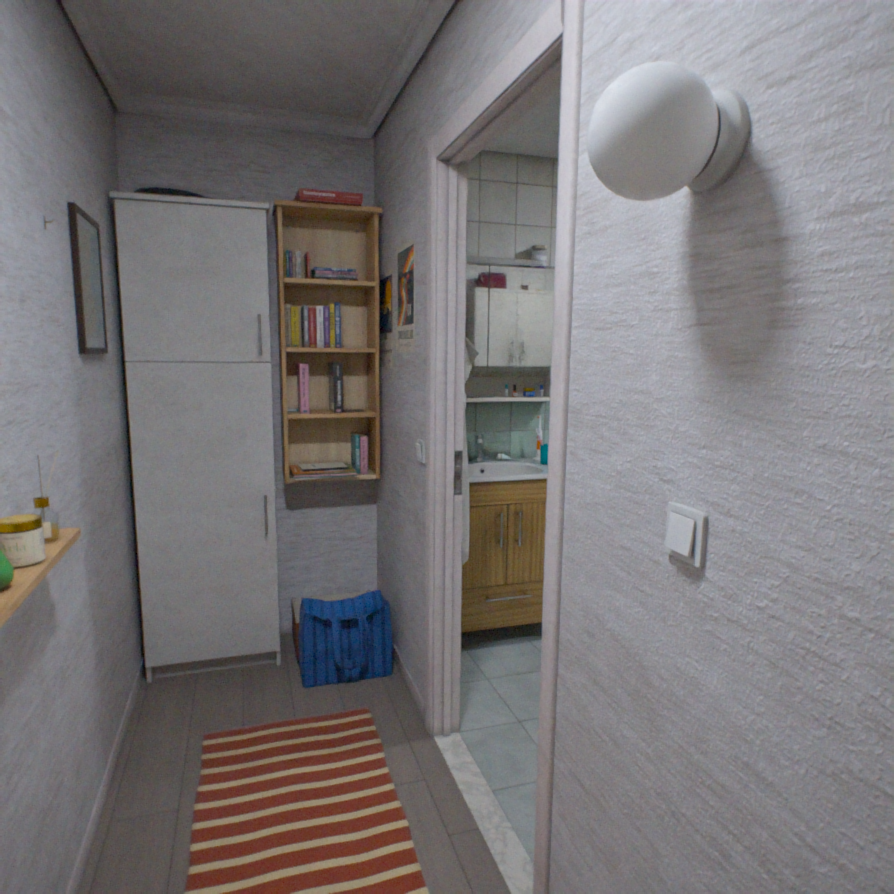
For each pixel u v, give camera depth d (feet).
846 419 2.261
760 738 2.703
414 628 8.428
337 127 9.425
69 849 5.356
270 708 8.291
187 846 5.976
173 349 8.284
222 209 8.208
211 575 8.864
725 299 2.803
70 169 6.251
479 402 10.861
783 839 2.605
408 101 7.732
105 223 7.810
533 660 9.652
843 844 2.337
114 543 7.610
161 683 8.886
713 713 2.976
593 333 3.865
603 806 3.960
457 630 7.598
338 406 9.519
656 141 2.501
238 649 9.134
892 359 2.093
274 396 9.858
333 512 10.415
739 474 2.762
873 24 2.112
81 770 5.812
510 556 9.815
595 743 4.025
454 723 7.778
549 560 4.448
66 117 6.177
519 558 9.868
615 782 3.816
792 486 2.496
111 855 5.862
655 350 3.291
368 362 10.057
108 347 7.703
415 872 5.682
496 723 8.005
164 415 8.371
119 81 7.975
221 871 5.674
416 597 8.264
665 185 2.645
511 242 10.602
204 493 8.671
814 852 2.461
